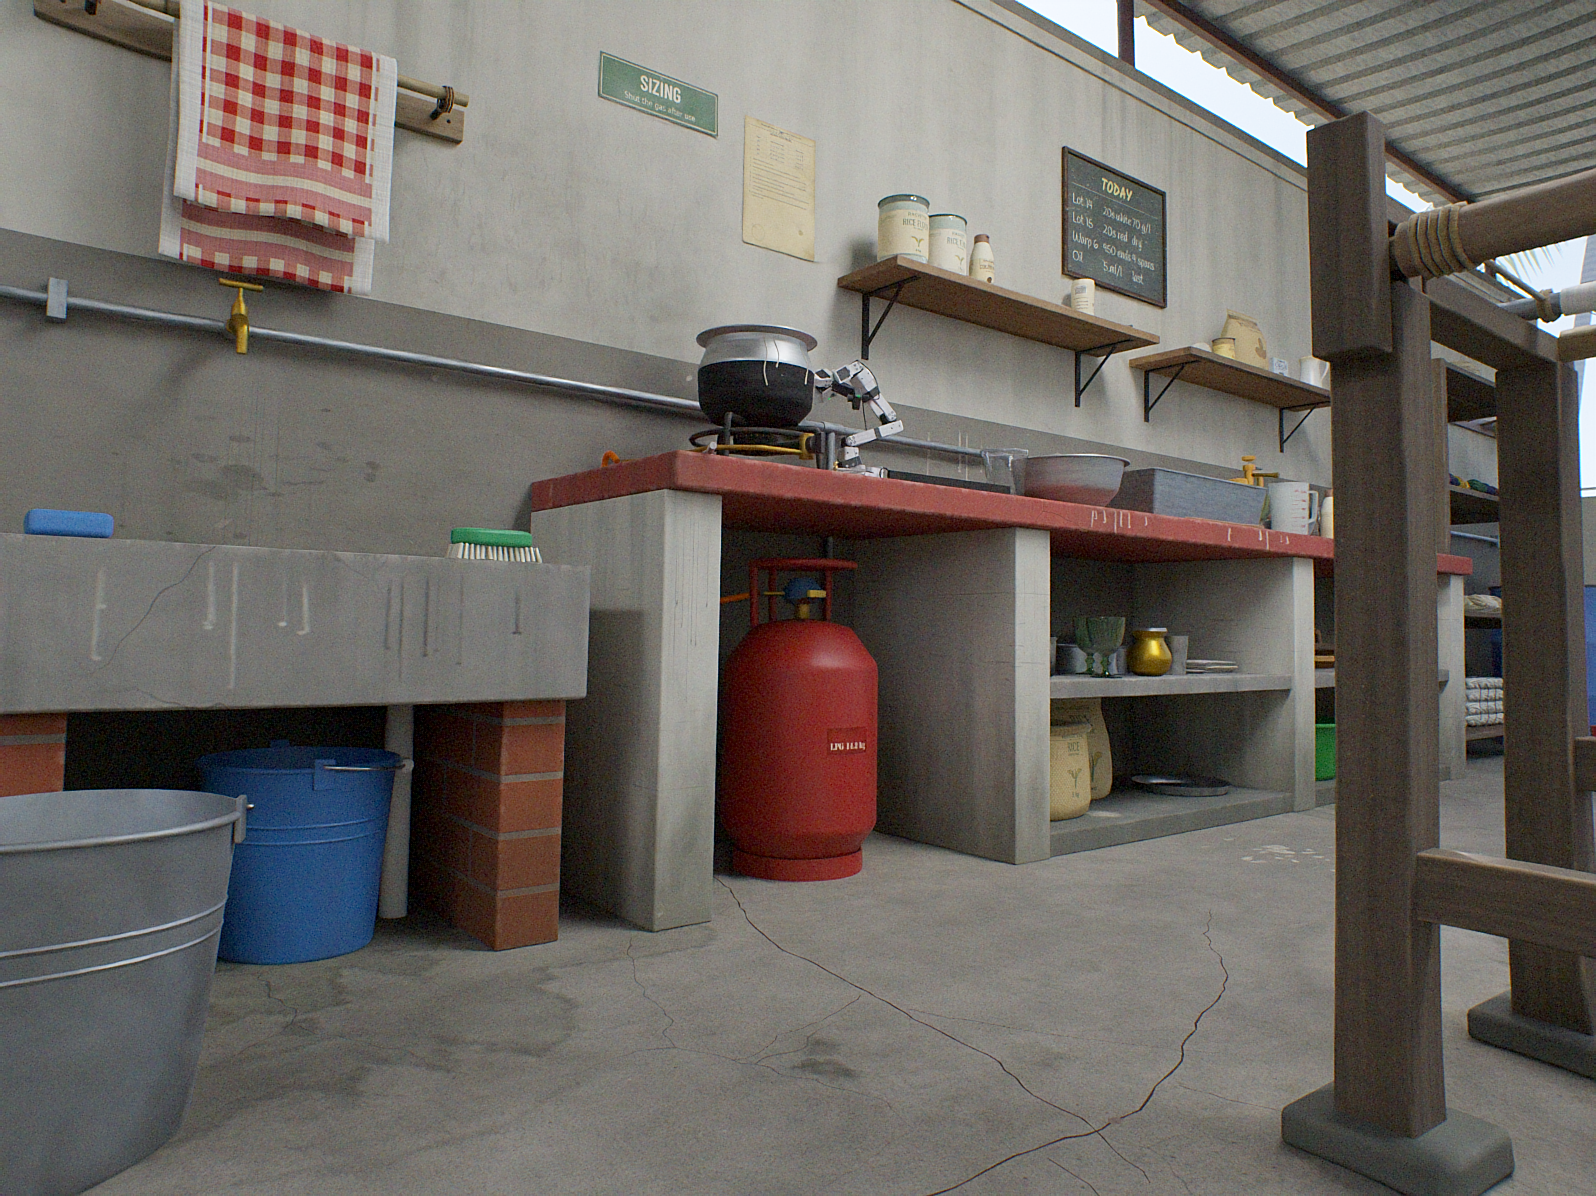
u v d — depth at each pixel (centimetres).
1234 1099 108.3
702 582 174.2
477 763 163.5
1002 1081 112.9
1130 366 337.0
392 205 197.3
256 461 181.4
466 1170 91.7
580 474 195.1
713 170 242.1
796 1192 89.5
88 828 109.2
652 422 229.5
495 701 152.4
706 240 240.2
